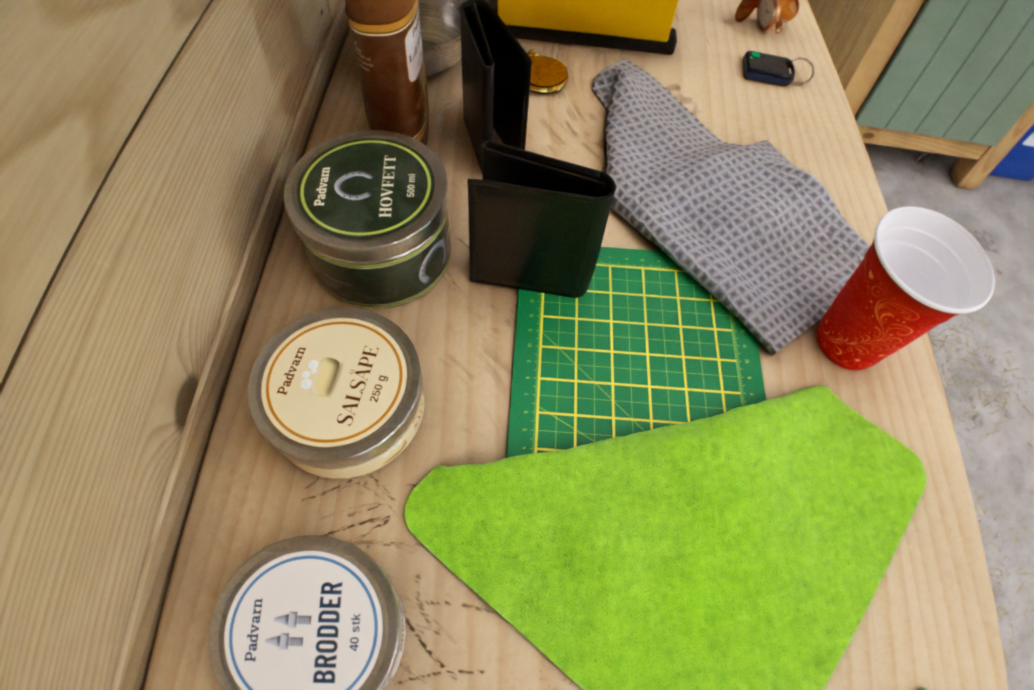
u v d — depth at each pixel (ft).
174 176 1.052
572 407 1.309
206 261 1.202
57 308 0.781
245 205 1.359
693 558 1.148
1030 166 5.678
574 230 1.233
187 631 1.055
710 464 1.195
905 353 1.430
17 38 0.645
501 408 1.311
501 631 1.089
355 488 1.209
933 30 4.248
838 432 1.306
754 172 1.629
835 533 1.193
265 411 1.130
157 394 1.055
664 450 1.201
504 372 1.355
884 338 1.231
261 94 1.381
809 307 1.463
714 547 1.156
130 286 0.951
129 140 0.918
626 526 1.161
